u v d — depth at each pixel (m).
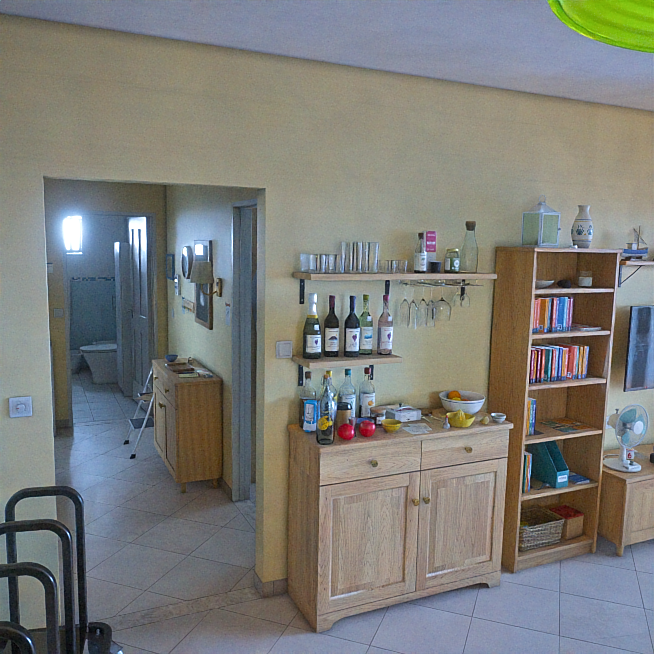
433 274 3.156
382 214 3.244
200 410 4.501
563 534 3.772
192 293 5.303
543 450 3.701
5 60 2.463
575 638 2.963
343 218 3.155
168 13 2.401
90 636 2.654
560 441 3.952
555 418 3.908
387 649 2.855
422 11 2.326
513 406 3.484
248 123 2.893
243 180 2.918
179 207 5.634
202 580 3.399
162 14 2.413
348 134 3.107
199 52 2.762
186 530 3.978
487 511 3.306
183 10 2.366
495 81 3.298
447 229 3.422
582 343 3.796
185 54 2.739
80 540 2.613
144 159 2.725
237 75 2.844
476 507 3.271
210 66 2.789
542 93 3.536
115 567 3.515
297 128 2.994
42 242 2.602
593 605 3.239
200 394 4.485
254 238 4.529
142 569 3.499
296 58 2.947
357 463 2.932
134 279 6.894
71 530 3.946
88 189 5.872
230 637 2.917
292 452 3.153
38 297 2.623
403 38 2.637
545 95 3.578
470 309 3.556
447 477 3.164
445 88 3.301
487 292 3.591
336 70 3.037
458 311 3.524
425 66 3.046
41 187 2.573
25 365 2.636
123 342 7.203
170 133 2.756
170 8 2.348
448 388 3.565
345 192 3.141
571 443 3.906
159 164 2.754
